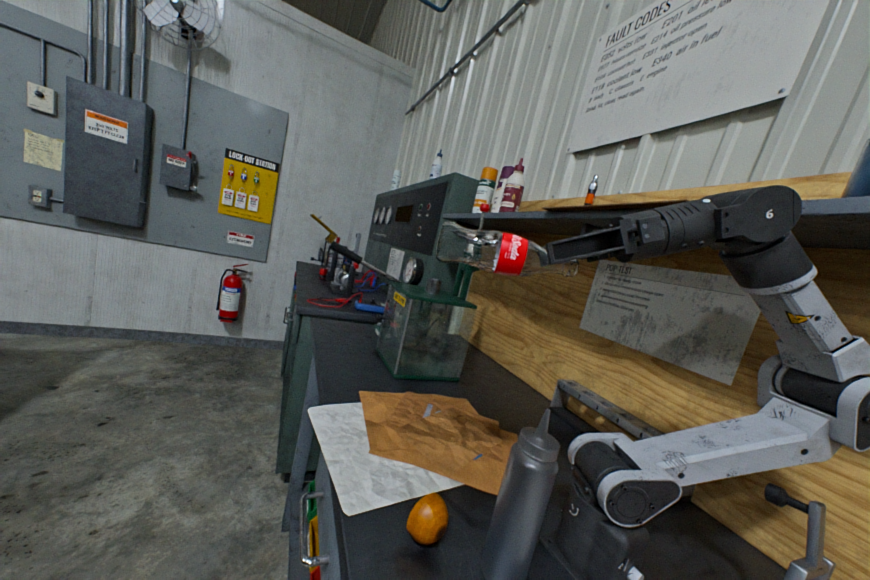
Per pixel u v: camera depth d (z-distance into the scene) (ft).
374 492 1.504
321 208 9.593
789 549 1.702
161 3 6.918
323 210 9.626
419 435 1.997
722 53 2.360
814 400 1.308
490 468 1.863
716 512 1.946
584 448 1.451
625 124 2.937
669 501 1.240
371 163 9.859
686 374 2.157
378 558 1.211
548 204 3.575
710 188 2.204
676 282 2.290
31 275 7.620
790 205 1.113
